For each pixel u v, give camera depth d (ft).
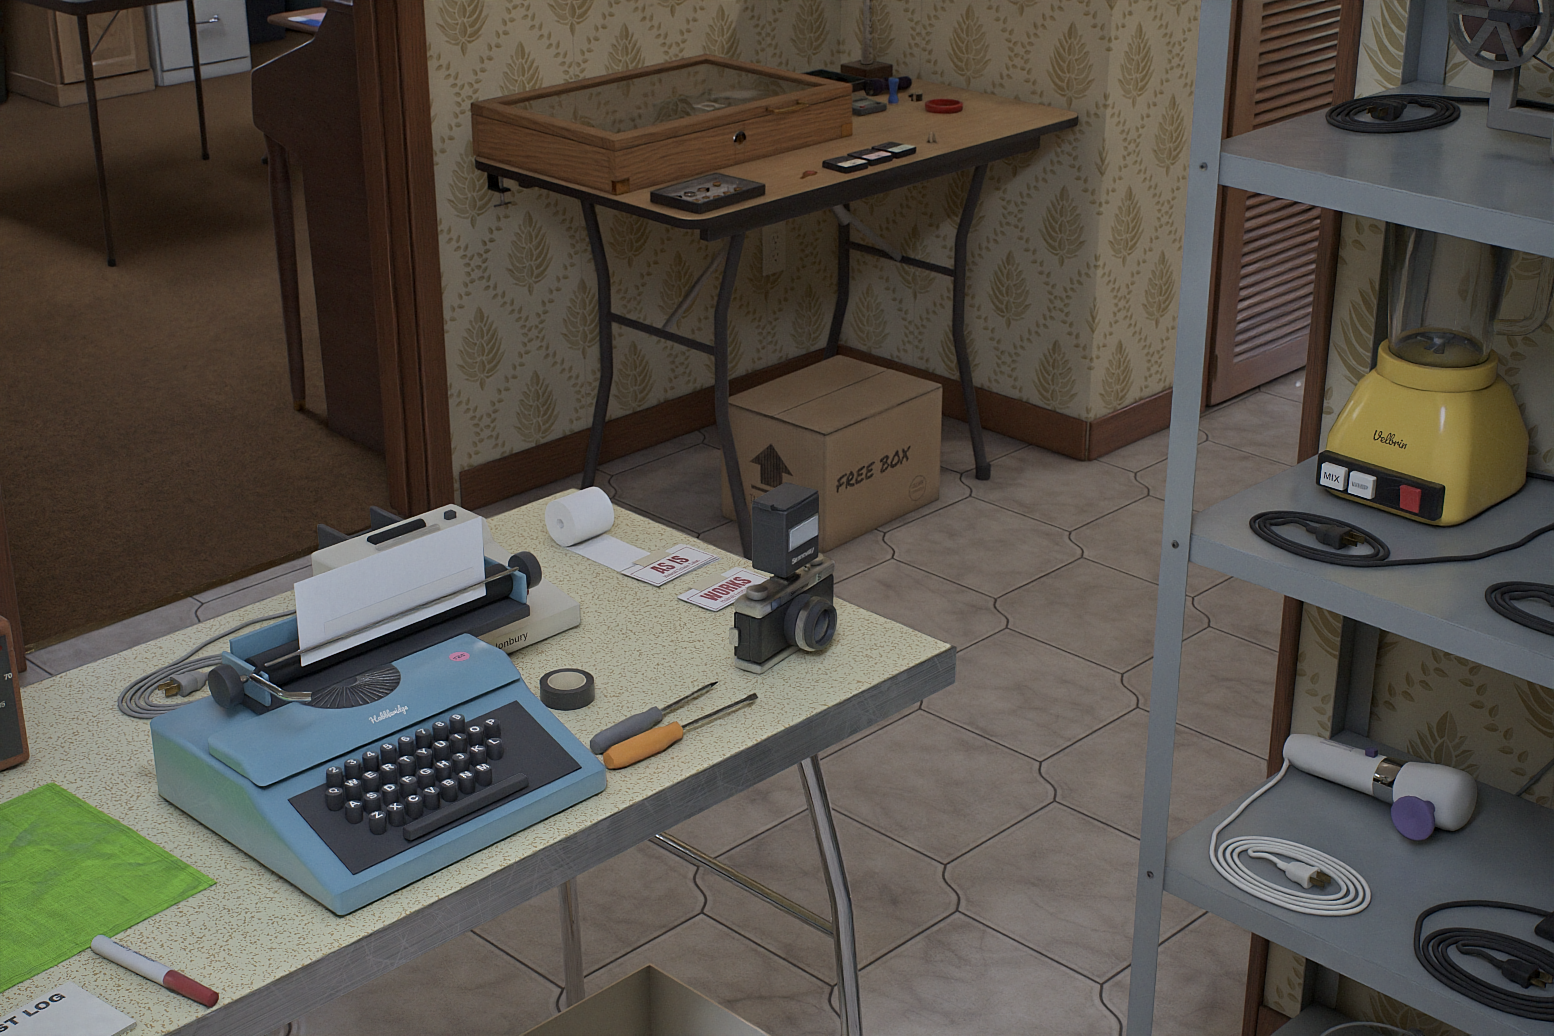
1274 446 15.947
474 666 6.852
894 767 11.809
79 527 14.661
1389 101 7.170
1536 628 6.626
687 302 13.999
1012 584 13.860
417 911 6.209
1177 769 11.789
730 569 8.242
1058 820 11.323
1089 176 14.982
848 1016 8.160
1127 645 13.101
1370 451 7.387
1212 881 7.688
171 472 15.517
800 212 13.290
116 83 25.752
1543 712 8.092
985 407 16.177
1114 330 15.506
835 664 7.551
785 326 16.641
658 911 10.578
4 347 17.897
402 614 6.903
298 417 16.479
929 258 16.204
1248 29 15.528
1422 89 7.551
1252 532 7.289
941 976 10.101
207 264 19.921
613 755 6.874
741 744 7.053
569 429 15.367
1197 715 12.326
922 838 11.168
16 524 14.706
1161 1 14.833
